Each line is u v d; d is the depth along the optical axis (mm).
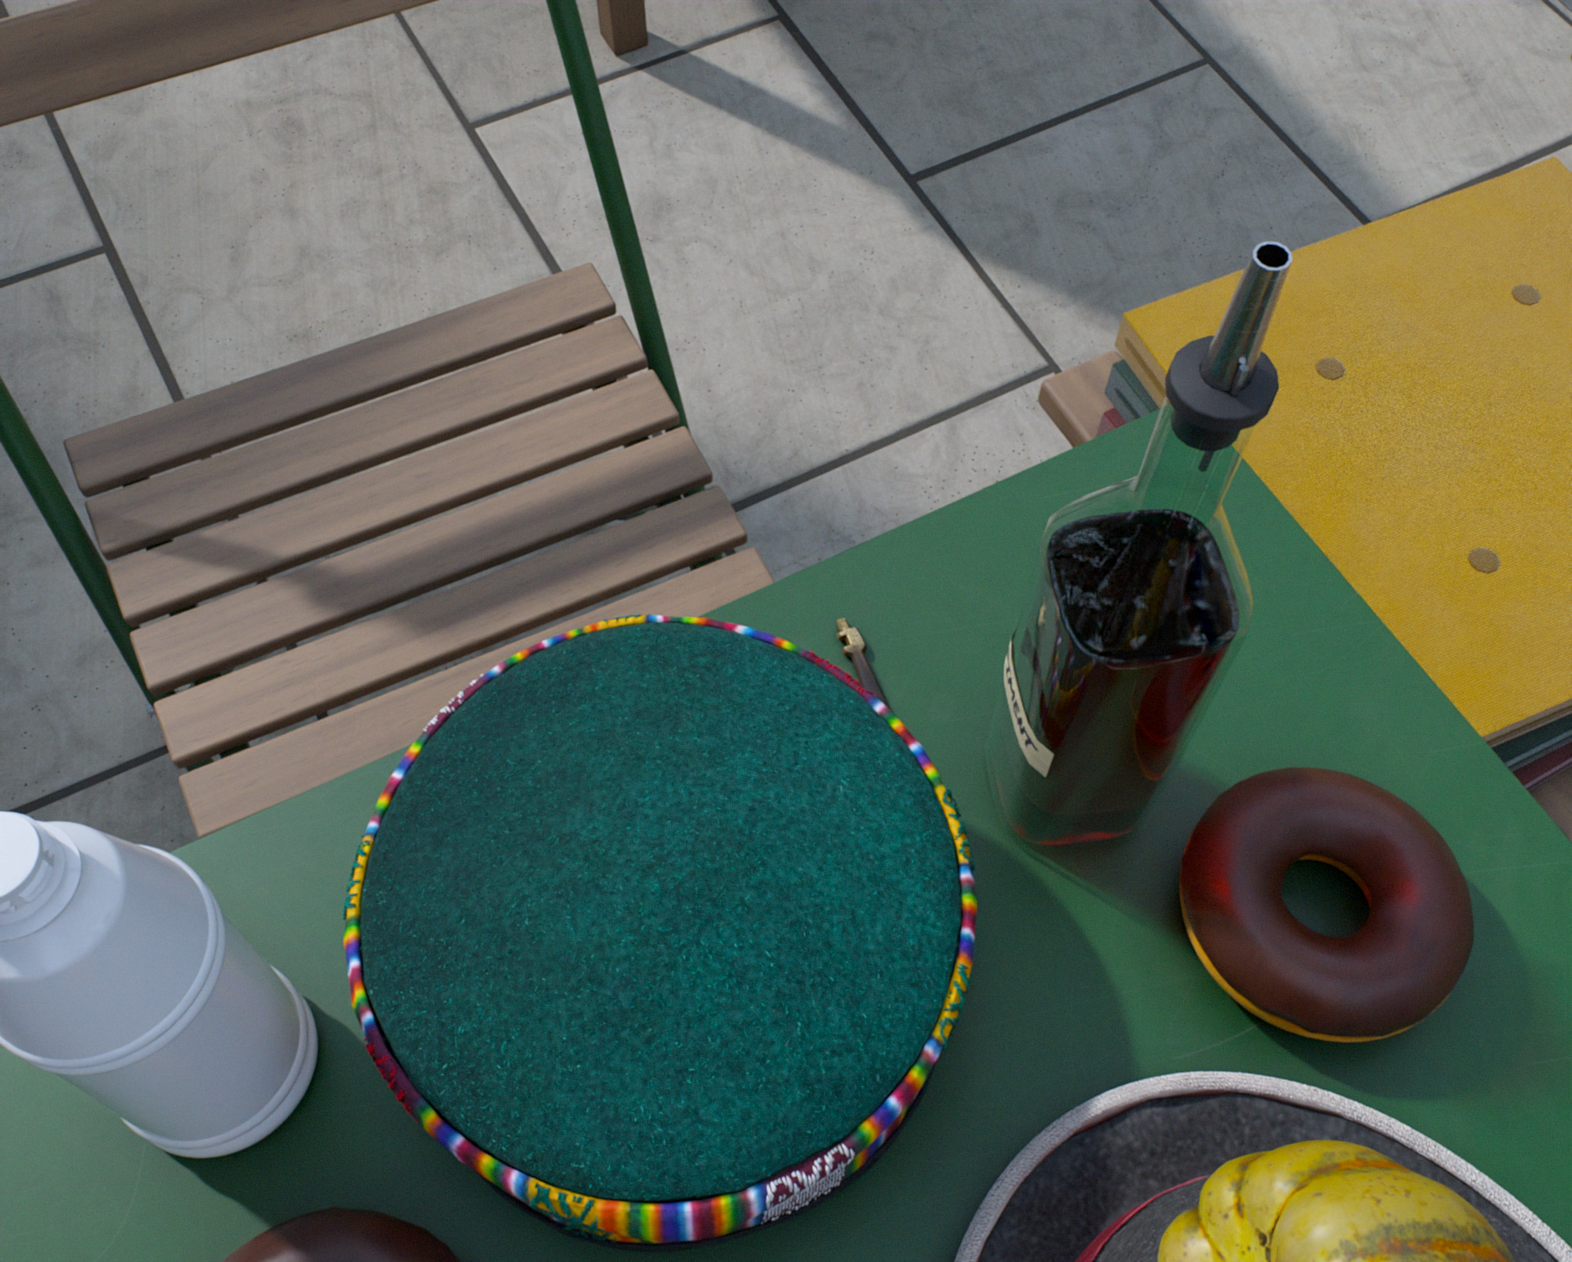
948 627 672
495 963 503
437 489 1003
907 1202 555
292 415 1031
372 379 1046
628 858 512
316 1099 571
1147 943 603
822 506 1564
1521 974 599
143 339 1658
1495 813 632
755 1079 494
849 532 1549
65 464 1577
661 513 996
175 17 864
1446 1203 379
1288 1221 380
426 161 1789
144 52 866
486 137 1811
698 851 513
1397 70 1875
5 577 1512
